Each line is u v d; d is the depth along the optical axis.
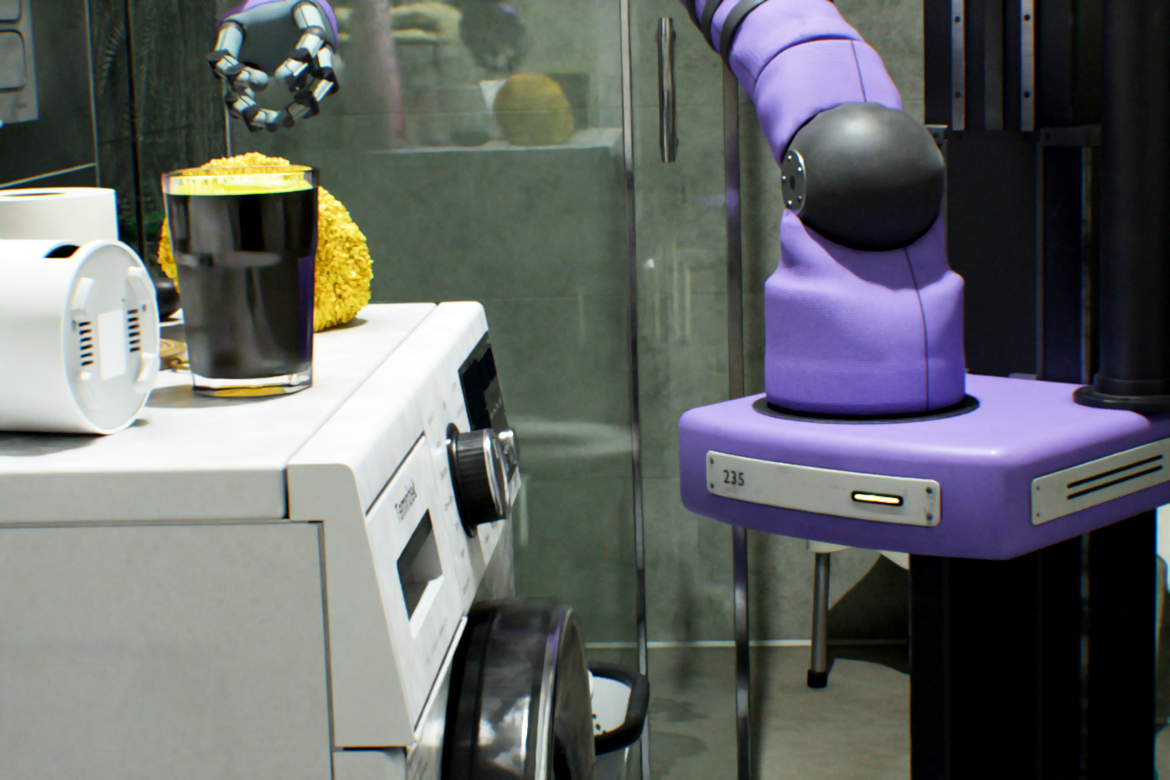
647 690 2.537
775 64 1.685
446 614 1.237
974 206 1.791
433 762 1.194
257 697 1.078
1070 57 1.723
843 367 1.605
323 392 1.261
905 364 1.604
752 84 1.720
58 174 2.294
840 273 1.613
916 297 1.614
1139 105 1.604
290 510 1.063
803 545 3.663
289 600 1.069
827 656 3.614
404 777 1.092
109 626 1.076
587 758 1.592
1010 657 1.828
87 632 1.077
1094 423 1.582
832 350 1.606
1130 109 1.606
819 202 1.610
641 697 2.501
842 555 3.662
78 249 1.165
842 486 1.553
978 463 1.501
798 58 1.678
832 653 3.630
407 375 1.314
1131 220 1.618
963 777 1.875
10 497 1.068
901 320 1.604
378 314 1.598
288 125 1.710
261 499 1.062
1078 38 1.722
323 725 1.079
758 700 3.392
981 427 1.573
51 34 2.281
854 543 1.559
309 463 1.058
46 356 1.100
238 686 1.078
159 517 1.066
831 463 1.557
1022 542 1.508
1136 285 1.624
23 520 1.070
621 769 2.429
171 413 1.205
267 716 1.079
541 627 1.344
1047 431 1.551
